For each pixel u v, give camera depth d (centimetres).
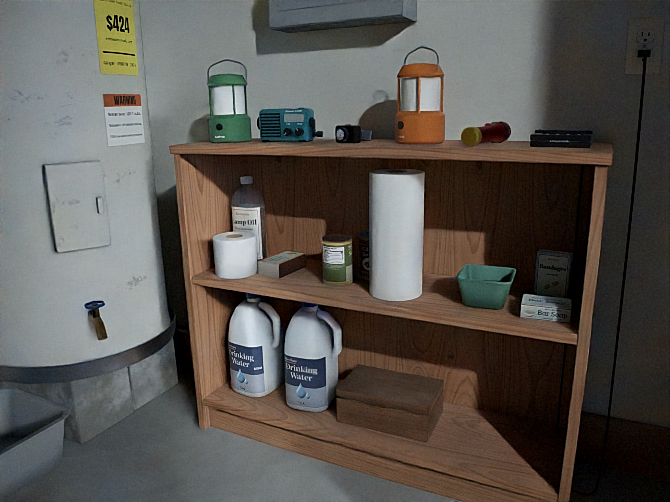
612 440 130.2
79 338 141.7
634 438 127.6
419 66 113.4
